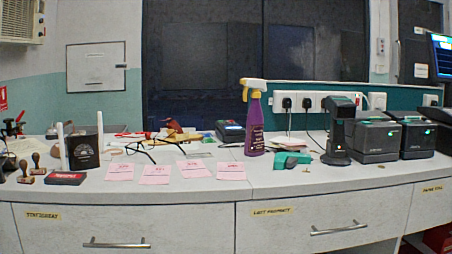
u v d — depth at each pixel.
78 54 2.534
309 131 1.422
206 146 1.166
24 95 1.903
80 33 2.513
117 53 2.591
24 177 0.744
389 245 0.981
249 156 1.046
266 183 0.822
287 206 0.823
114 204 0.759
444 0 2.950
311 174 0.884
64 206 0.730
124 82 2.655
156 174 0.872
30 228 0.725
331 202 0.843
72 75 2.558
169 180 0.833
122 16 2.549
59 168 0.883
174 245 0.795
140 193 0.753
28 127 1.973
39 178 0.792
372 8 2.879
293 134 1.362
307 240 0.855
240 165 0.959
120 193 0.746
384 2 2.887
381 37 2.950
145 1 2.584
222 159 1.018
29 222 0.722
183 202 0.775
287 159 0.972
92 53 2.554
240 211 0.804
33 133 2.061
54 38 2.444
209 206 0.789
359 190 0.856
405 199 0.891
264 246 0.836
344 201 0.850
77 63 2.547
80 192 0.730
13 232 0.718
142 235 0.776
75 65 2.547
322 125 1.444
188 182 0.823
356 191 0.851
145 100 2.746
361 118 0.996
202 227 0.797
